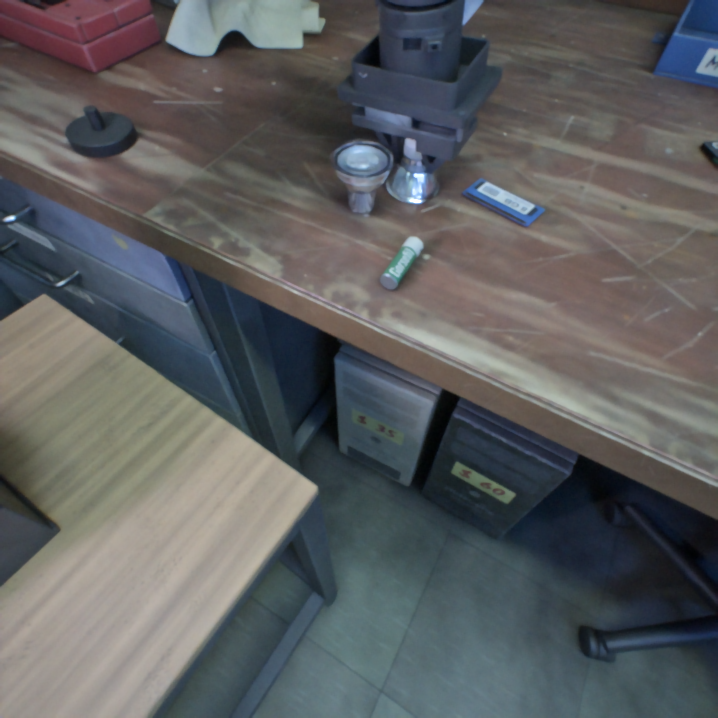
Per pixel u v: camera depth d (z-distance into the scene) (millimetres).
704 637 786
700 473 270
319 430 1095
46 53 539
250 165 434
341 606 886
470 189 415
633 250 376
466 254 371
